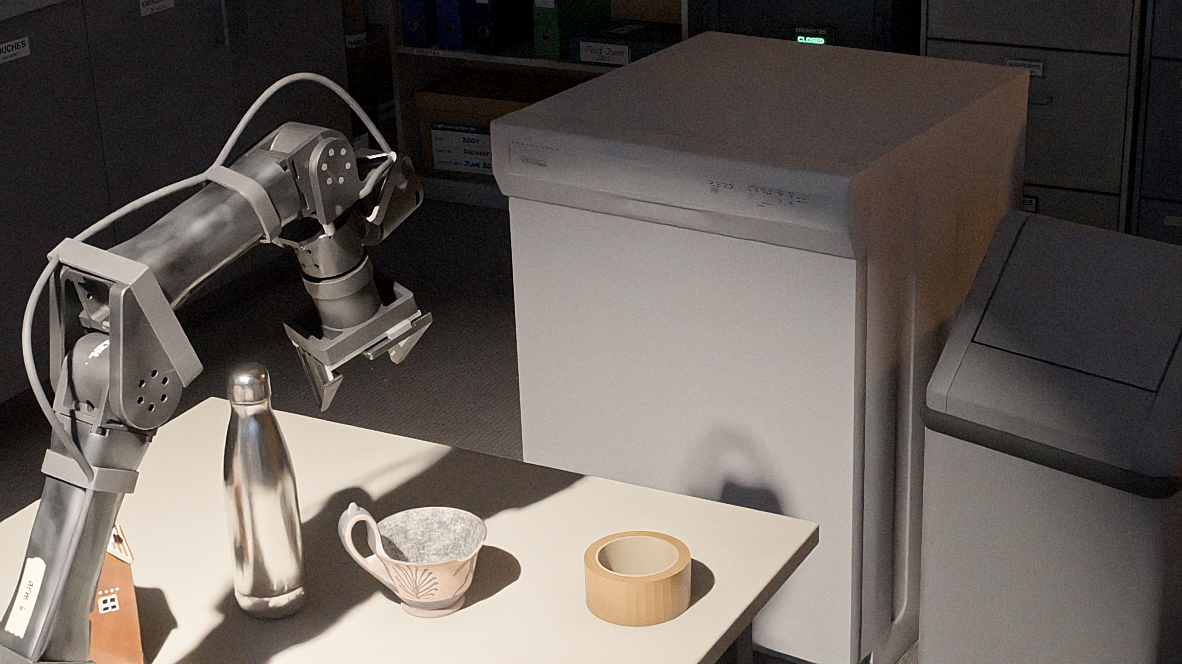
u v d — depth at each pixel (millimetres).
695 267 2893
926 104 2972
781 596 3013
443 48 5233
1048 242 2521
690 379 2970
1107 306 2439
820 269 2769
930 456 2567
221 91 4445
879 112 2941
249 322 4621
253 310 4693
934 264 2965
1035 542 2490
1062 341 2455
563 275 3044
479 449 3929
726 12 4606
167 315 1497
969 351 2523
